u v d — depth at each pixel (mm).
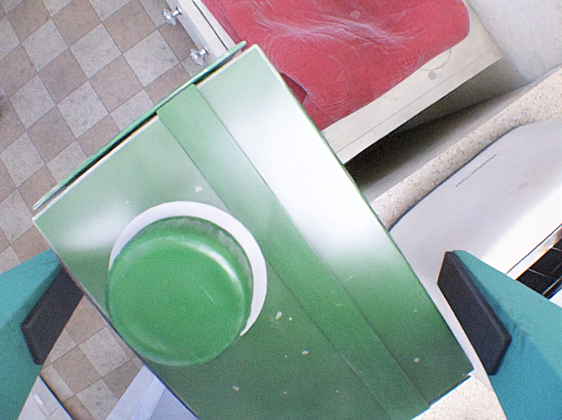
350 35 501
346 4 531
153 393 1164
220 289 67
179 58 1315
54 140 1326
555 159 279
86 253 77
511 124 438
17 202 1339
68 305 81
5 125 1320
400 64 506
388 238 81
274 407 85
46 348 71
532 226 254
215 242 67
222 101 74
